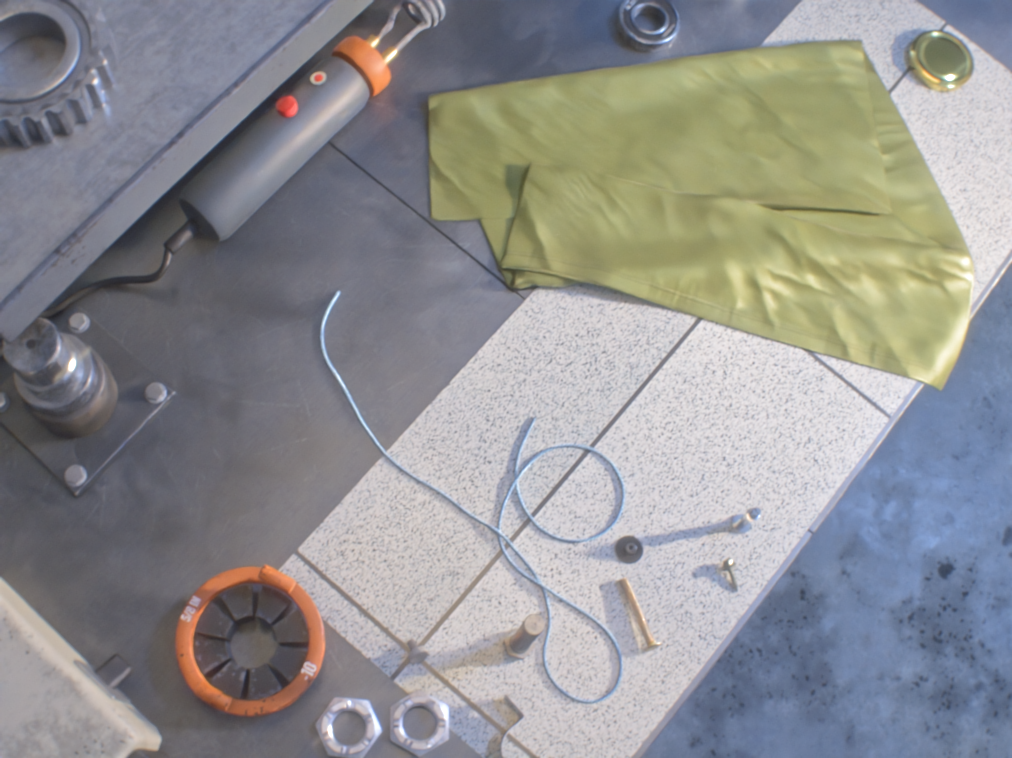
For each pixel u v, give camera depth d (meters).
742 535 1.030
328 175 1.106
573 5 1.185
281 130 1.054
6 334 0.640
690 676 0.990
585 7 1.186
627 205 1.109
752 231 1.106
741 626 1.007
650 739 0.972
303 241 1.084
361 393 1.044
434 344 1.063
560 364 1.065
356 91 1.084
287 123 1.057
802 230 1.106
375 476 1.022
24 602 0.942
